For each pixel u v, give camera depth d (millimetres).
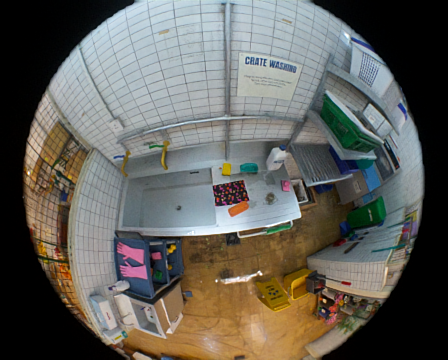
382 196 786
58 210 611
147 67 284
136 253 630
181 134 717
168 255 1163
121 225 745
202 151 877
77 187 404
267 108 596
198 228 762
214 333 766
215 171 956
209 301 1076
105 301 214
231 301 1075
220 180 920
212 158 974
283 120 680
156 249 928
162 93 435
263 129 757
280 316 863
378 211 676
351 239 893
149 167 945
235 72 395
